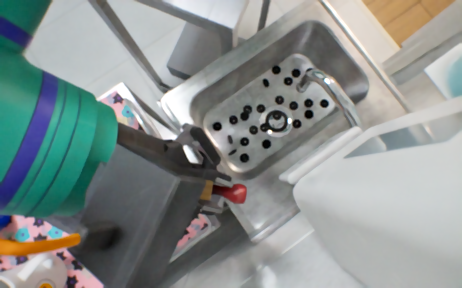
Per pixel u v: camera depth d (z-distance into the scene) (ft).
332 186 0.461
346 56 1.821
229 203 1.671
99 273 0.398
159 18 4.789
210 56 3.851
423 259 0.248
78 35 4.743
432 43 3.635
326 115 2.151
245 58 1.784
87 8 4.802
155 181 0.394
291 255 1.063
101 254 0.404
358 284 0.652
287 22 1.815
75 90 0.547
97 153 0.537
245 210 1.672
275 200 1.680
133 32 4.756
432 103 1.837
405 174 0.298
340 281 0.709
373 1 4.850
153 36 4.750
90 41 4.732
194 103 1.819
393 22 4.806
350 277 0.697
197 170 0.871
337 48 1.849
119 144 0.434
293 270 0.937
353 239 0.420
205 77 1.768
